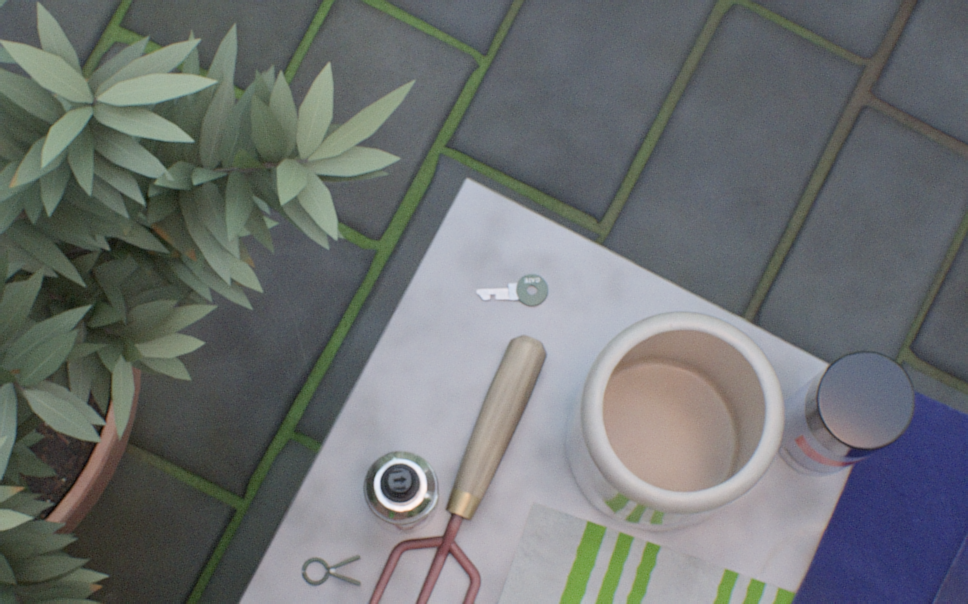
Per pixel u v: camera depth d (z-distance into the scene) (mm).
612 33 2519
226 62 1318
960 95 2504
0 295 1274
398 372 1643
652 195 2495
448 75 2517
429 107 2512
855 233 2486
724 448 1620
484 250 1654
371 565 1625
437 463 1634
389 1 2532
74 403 1279
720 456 1619
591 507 1628
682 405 1624
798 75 2511
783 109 2506
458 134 2509
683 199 2494
